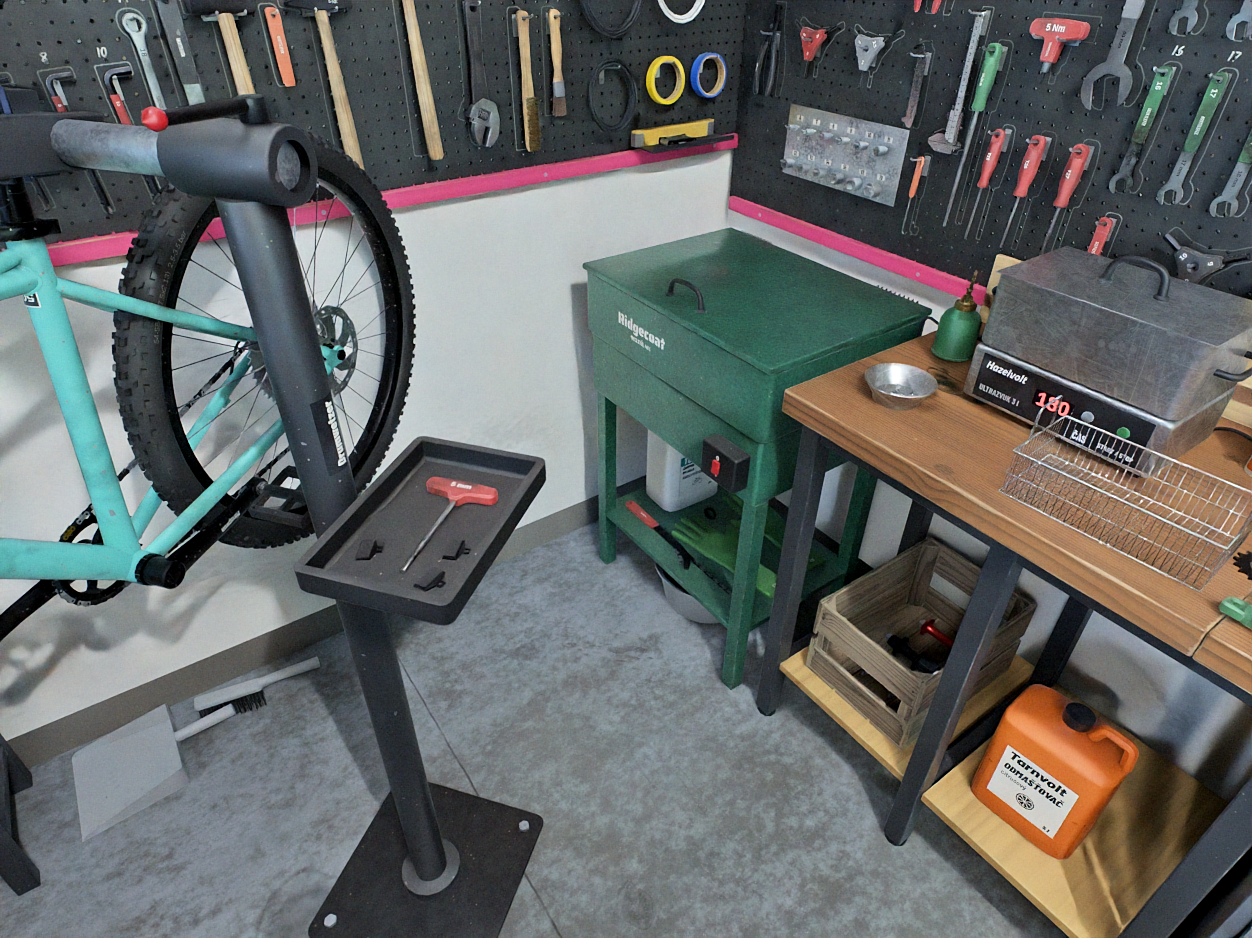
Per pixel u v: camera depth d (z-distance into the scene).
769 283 1.624
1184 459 1.144
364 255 1.558
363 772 1.673
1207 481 1.100
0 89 0.773
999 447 1.166
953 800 1.428
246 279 0.763
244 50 1.279
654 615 2.055
